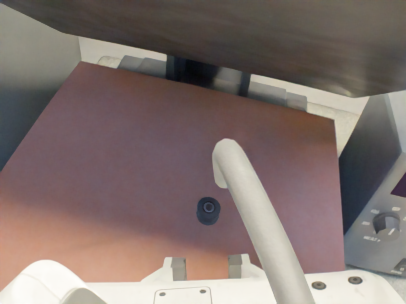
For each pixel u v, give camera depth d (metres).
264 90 0.590
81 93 0.452
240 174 0.069
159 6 0.211
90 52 0.716
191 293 0.180
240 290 0.181
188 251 0.328
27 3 0.284
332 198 0.387
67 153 0.387
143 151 0.401
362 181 0.384
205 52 0.343
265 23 0.196
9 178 0.356
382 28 0.154
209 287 0.185
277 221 0.063
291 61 0.285
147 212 0.351
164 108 0.451
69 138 0.401
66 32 0.417
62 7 0.273
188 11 0.208
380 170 0.343
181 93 0.473
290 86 0.672
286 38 0.217
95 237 0.326
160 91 0.471
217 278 0.314
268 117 0.461
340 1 0.137
